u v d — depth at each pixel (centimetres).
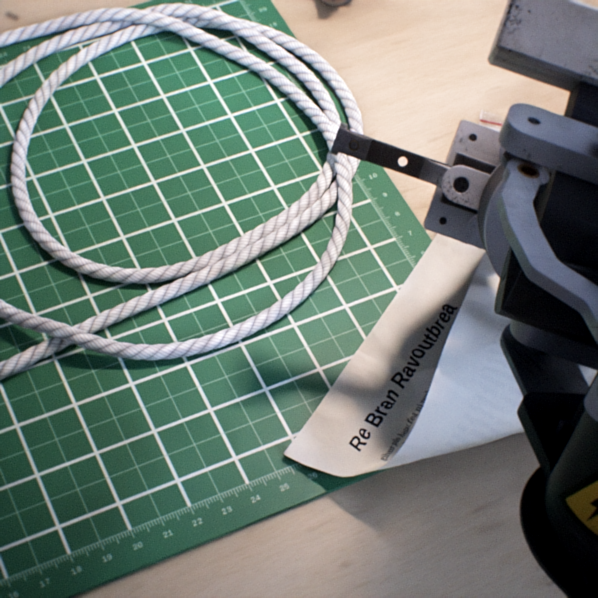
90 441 57.3
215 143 67.4
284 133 68.0
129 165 66.4
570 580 38.2
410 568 54.7
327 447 57.3
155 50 71.1
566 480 38.2
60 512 55.3
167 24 70.7
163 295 61.2
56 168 66.1
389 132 68.6
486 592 54.2
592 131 41.5
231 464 56.9
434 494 56.7
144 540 54.7
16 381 58.9
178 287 61.4
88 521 55.1
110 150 66.9
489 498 56.7
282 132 68.0
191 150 67.1
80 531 54.8
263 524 55.6
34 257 62.9
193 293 62.0
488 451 58.0
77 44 71.1
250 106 69.0
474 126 54.9
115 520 55.2
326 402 58.7
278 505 55.8
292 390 59.1
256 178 66.2
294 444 57.3
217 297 61.9
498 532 55.8
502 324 58.0
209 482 56.4
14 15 72.6
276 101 69.3
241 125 68.2
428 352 60.4
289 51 71.4
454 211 55.5
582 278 37.1
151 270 61.8
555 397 43.2
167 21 70.7
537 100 70.3
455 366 55.7
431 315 61.6
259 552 54.8
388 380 59.5
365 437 57.7
